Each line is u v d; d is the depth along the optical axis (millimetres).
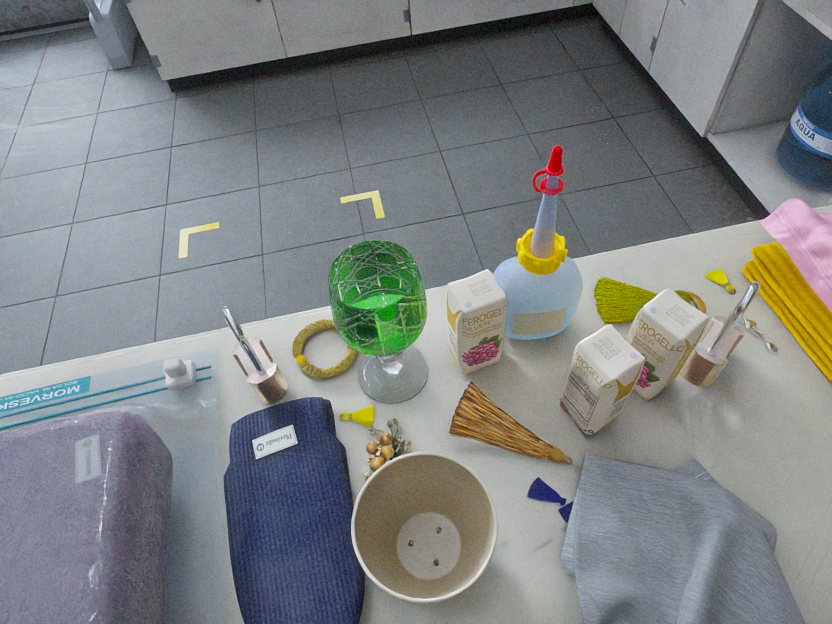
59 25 2553
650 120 1871
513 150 1832
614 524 429
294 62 2195
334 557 420
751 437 473
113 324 1534
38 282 1647
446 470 423
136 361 565
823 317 498
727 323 440
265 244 1667
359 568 414
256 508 446
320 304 1521
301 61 2197
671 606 399
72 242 1735
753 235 601
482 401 484
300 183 1815
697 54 1602
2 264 1702
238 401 530
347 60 2224
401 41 2215
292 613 400
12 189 1909
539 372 524
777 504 440
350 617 398
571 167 1765
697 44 1593
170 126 2054
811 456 460
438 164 1819
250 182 1837
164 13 1905
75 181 1909
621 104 1932
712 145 1711
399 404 516
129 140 2023
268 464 467
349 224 1690
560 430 490
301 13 1996
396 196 1746
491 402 487
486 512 402
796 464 457
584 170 1753
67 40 2496
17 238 1764
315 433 482
